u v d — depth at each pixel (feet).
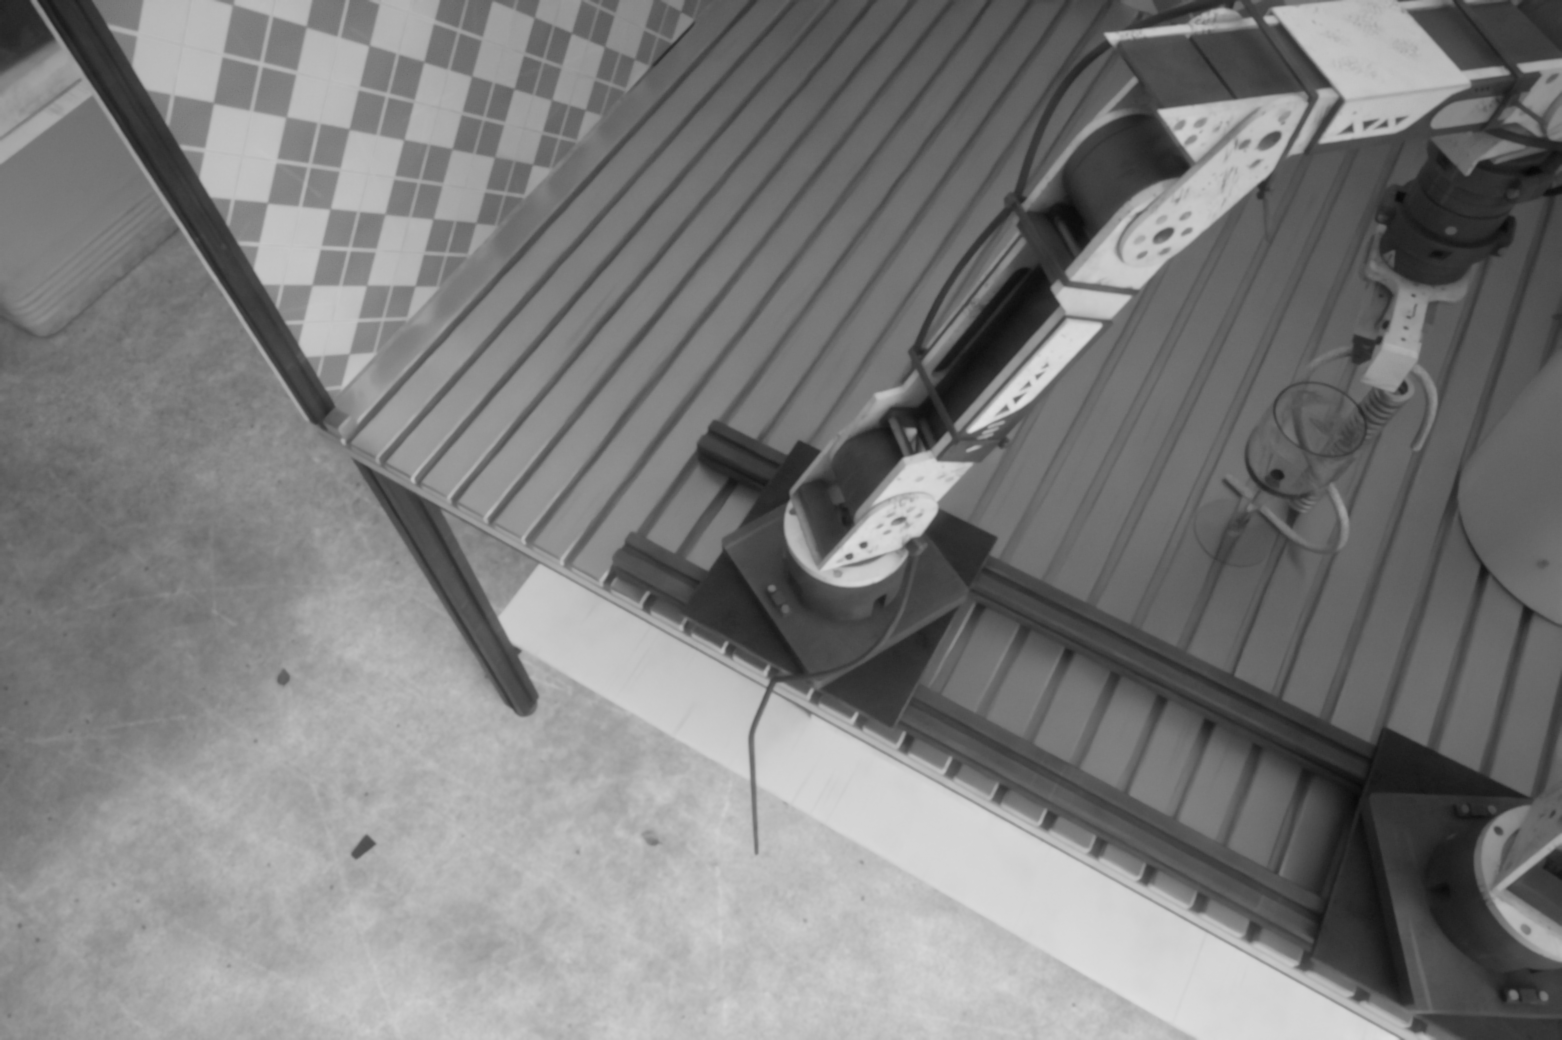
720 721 4.627
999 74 3.975
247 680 5.474
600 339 3.364
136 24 2.190
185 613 5.643
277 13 2.469
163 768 5.254
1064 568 3.010
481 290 3.458
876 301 3.454
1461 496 3.112
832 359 3.342
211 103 2.423
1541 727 2.812
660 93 3.897
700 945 4.909
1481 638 2.930
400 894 4.993
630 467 3.144
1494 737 2.833
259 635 5.591
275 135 2.618
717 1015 4.772
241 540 5.851
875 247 3.563
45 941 4.872
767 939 4.926
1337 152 3.810
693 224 3.598
